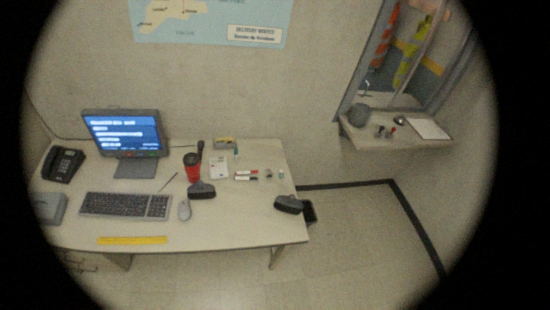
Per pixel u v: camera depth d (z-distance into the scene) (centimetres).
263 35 96.6
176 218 94.6
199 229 92.3
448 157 153.1
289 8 89.6
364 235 173.3
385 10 93.3
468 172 134.9
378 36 102.4
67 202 89.5
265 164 125.4
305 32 98.2
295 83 117.3
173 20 86.4
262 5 87.4
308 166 175.1
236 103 121.2
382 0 90.9
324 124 143.1
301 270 147.9
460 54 122.4
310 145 156.5
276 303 129.8
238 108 123.9
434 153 166.4
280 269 147.2
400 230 179.0
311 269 149.1
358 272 149.4
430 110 150.5
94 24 81.2
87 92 102.3
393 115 144.3
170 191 104.5
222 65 104.2
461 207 137.8
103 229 84.8
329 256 157.6
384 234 175.2
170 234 88.7
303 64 109.9
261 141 139.8
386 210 194.3
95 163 109.8
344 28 98.9
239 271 143.1
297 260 153.3
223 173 115.3
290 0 87.3
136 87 105.4
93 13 78.1
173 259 142.8
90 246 78.2
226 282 136.5
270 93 119.6
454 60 126.1
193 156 102.4
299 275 145.1
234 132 136.8
